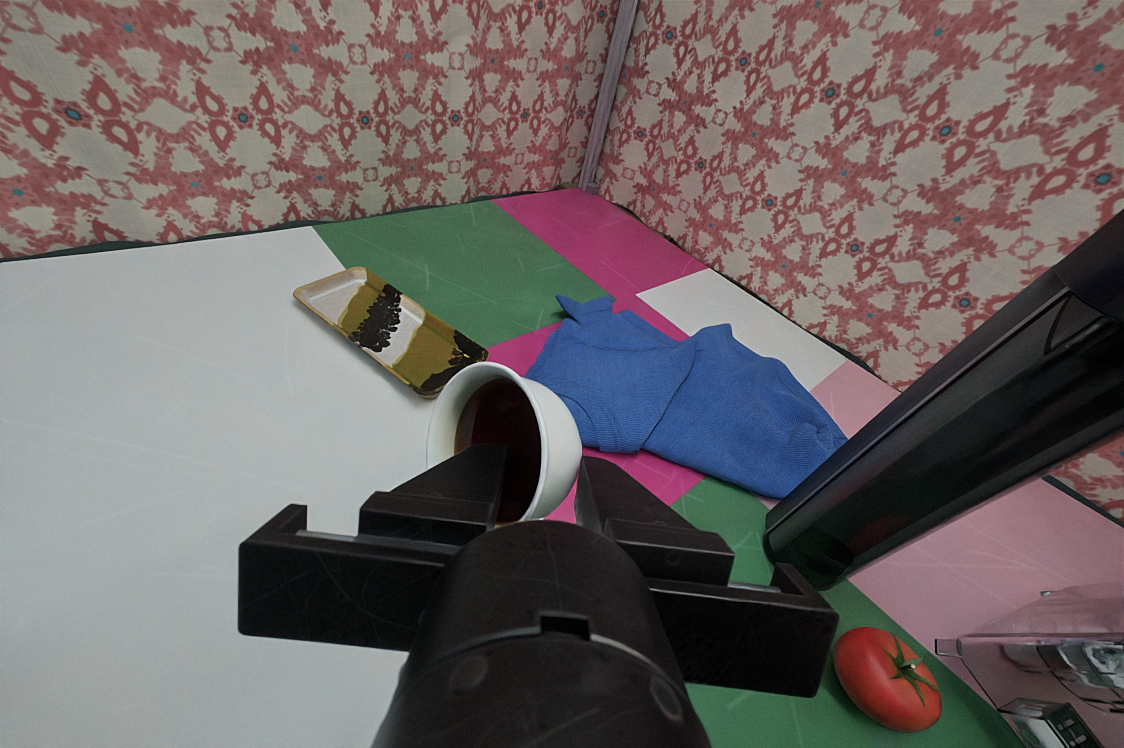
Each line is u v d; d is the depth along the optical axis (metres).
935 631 0.365
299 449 0.369
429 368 0.454
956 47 0.465
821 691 0.315
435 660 0.070
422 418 0.416
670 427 0.444
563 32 0.664
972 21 0.452
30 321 0.409
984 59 0.453
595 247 0.717
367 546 0.109
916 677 0.291
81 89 0.414
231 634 0.274
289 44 0.481
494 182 0.765
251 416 0.382
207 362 0.413
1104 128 0.421
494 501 0.144
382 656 0.280
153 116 0.456
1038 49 0.426
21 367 0.375
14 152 0.423
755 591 0.114
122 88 0.430
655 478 0.418
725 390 0.496
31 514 0.302
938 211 0.513
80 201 0.471
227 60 0.463
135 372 0.392
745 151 0.639
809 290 0.642
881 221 0.549
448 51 0.580
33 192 0.444
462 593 0.084
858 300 0.604
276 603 0.108
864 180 0.553
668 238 1.320
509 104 0.686
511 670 0.061
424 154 0.654
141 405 0.370
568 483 0.192
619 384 0.461
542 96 0.715
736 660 0.113
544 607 0.074
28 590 0.273
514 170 0.772
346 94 0.536
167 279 0.480
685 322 0.614
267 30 0.469
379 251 0.594
